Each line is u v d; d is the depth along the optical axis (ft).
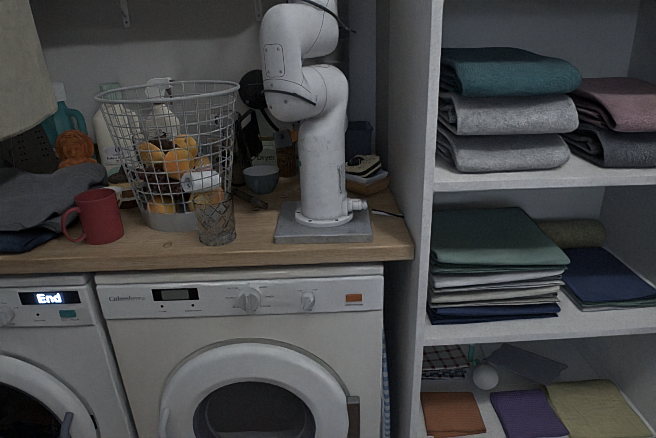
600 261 3.858
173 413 3.416
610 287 3.482
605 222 4.321
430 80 2.472
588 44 3.793
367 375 3.477
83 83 4.741
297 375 3.300
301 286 3.136
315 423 3.497
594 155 3.016
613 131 2.886
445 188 2.729
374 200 3.762
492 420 3.873
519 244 3.356
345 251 3.008
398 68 3.396
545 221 4.424
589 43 3.790
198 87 4.792
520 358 4.478
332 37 2.764
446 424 3.813
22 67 3.274
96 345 3.315
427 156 2.637
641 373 3.844
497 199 4.323
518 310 3.267
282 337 3.321
